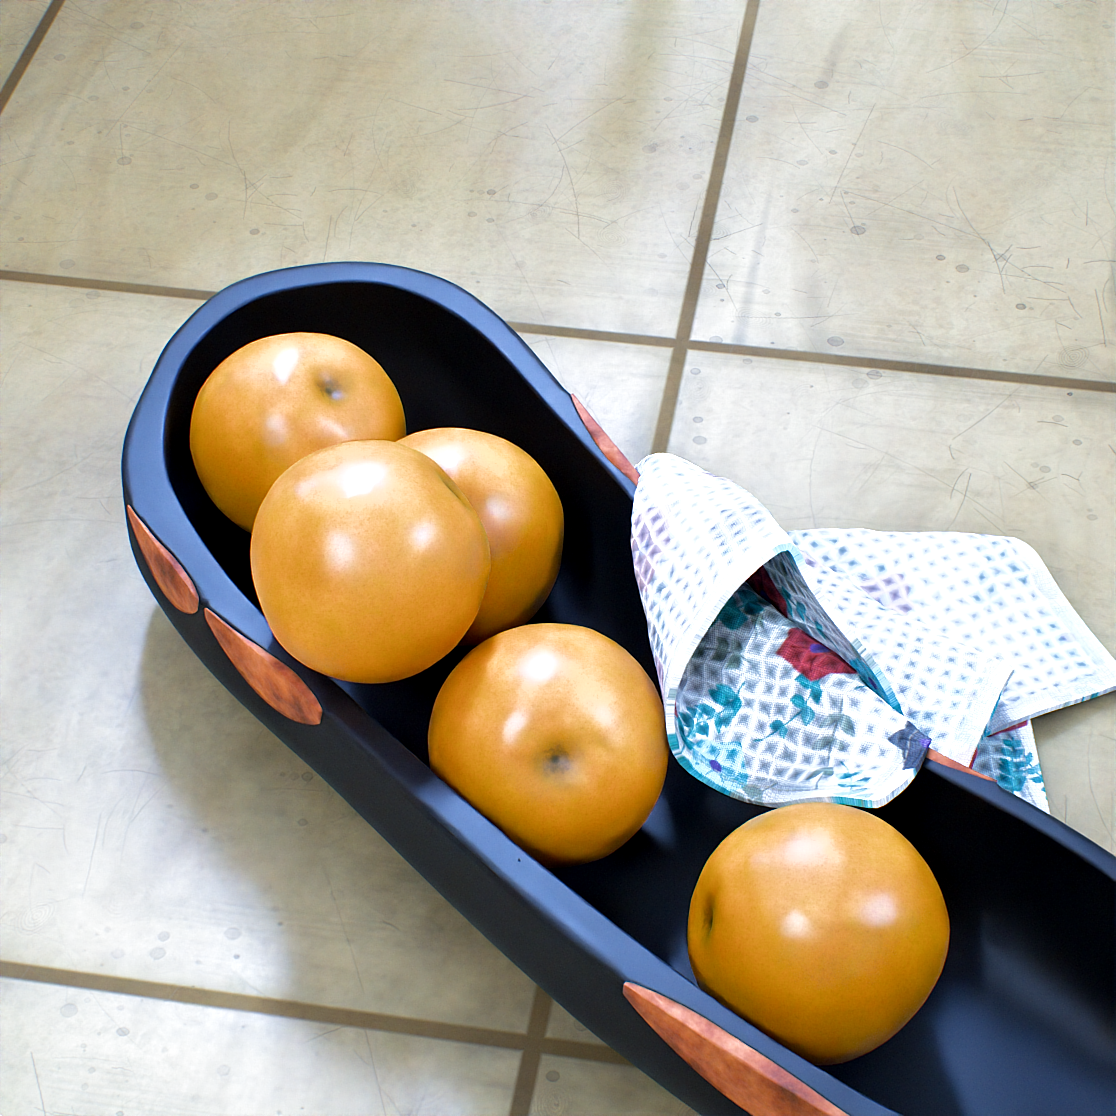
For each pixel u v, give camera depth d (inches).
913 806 26.37
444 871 25.82
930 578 30.42
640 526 27.81
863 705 26.21
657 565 27.29
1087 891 25.20
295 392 29.21
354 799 26.87
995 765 28.72
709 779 26.54
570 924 24.43
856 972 23.72
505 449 28.53
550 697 25.59
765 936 23.84
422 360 32.14
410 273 31.71
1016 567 30.62
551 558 28.63
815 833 24.29
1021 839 25.50
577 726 25.58
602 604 29.78
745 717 26.91
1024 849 25.57
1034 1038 25.73
